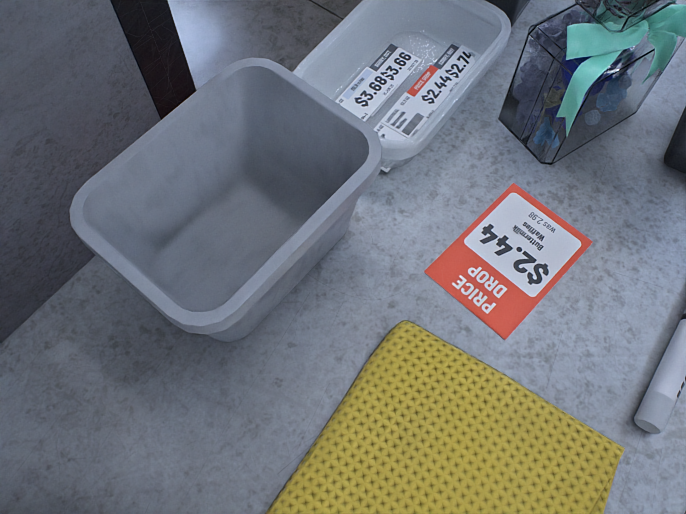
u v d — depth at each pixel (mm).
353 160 389
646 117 482
